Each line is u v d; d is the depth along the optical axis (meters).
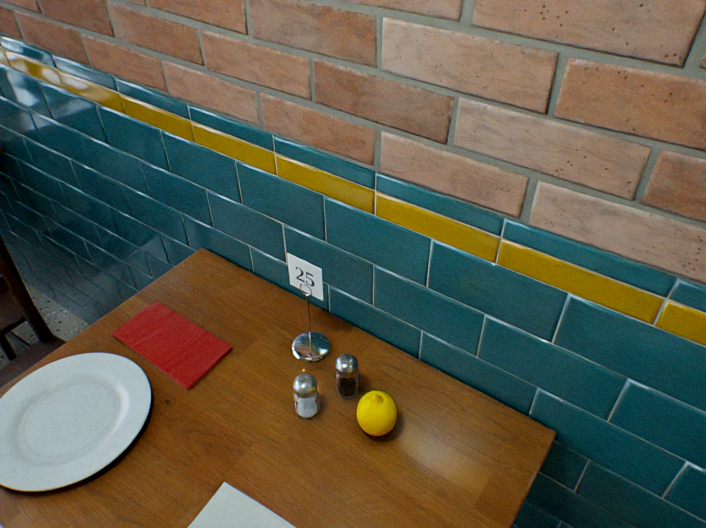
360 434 0.905
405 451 0.881
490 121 0.685
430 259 0.874
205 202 1.172
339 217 0.945
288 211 1.020
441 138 0.741
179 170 1.164
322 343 1.038
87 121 1.281
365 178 0.859
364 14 0.713
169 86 1.030
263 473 0.859
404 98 0.741
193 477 0.858
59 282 2.057
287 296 1.145
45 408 0.946
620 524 0.945
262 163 0.990
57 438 0.903
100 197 1.460
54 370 0.994
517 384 0.907
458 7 0.636
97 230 1.596
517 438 0.895
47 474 0.850
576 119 0.623
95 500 0.837
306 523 0.802
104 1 1.014
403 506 0.817
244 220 1.123
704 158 0.575
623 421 0.818
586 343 0.780
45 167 1.562
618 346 0.752
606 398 0.813
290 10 0.776
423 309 0.944
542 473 0.997
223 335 1.069
